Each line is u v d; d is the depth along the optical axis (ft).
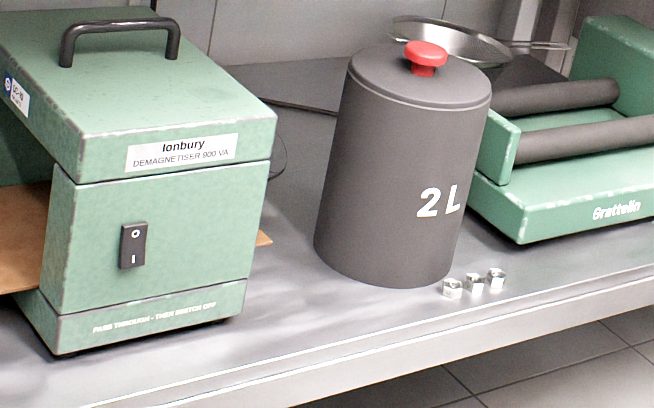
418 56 4.274
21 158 4.071
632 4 6.672
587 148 5.144
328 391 4.034
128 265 3.565
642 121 5.367
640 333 6.381
